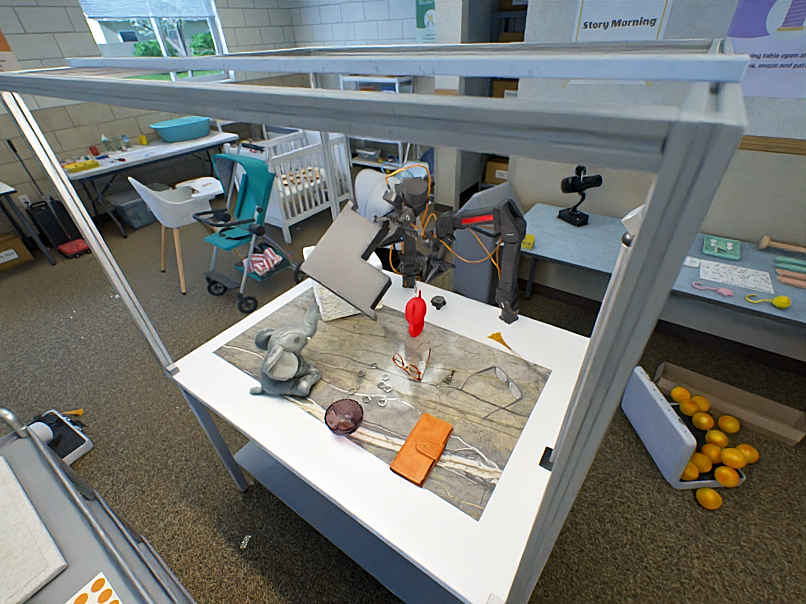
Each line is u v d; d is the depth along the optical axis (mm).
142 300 3099
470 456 983
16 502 882
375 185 2494
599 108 226
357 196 2536
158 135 4649
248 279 3302
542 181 2491
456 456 984
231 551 1563
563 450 368
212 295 3119
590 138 226
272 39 5444
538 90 2236
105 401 2242
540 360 1253
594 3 1896
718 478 1633
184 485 1802
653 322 254
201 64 606
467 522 854
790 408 1898
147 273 3455
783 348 2182
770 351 2227
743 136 1825
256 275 3011
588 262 1903
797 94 1662
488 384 1177
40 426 1908
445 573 776
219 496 1752
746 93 1750
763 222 1949
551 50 948
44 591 753
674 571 1448
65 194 910
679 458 1548
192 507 1716
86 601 736
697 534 1548
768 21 1606
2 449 1022
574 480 382
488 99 262
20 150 3722
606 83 2032
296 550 1557
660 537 1545
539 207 2491
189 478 1830
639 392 1781
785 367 2222
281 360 1083
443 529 844
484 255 2592
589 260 1918
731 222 2026
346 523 1419
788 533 1539
